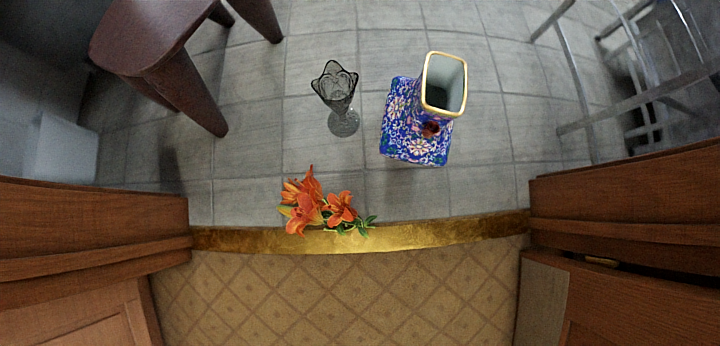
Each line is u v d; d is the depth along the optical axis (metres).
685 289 0.089
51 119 0.345
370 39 0.620
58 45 0.327
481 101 0.600
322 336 0.531
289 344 0.527
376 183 0.575
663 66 0.354
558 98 0.604
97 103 0.616
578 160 0.582
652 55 0.394
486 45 0.621
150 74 0.274
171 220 0.490
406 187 0.573
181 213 0.534
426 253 0.555
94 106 0.615
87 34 0.384
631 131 0.548
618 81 0.619
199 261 0.552
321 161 0.582
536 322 0.427
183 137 0.592
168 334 0.521
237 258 0.554
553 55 0.622
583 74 0.616
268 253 0.553
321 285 0.547
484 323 0.530
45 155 0.329
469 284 0.544
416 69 0.608
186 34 0.253
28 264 0.094
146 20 0.268
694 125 0.260
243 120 0.596
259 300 0.542
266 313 0.538
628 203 0.250
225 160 0.584
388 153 0.425
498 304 0.536
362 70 0.608
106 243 0.279
